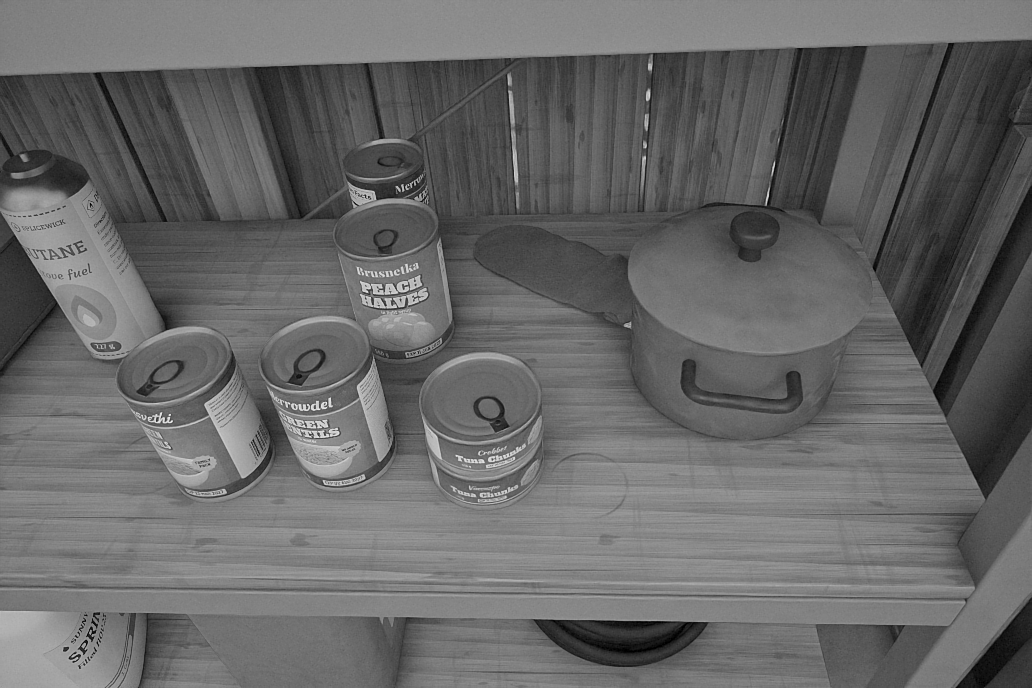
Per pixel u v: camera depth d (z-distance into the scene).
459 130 0.815
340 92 0.790
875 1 0.233
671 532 0.514
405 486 0.555
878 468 0.544
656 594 0.499
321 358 0.502
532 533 0.520
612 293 0.700
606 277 0.711
